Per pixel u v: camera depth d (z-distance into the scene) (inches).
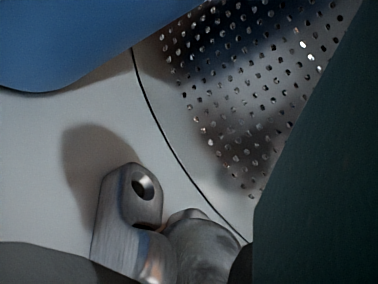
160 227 7.98
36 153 7.22
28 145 7.19
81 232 7.16
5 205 6.67
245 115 8.14
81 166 7.57
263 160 8.23
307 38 7.63
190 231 7.23
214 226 7.48
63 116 7.72
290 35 7.72
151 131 8.63
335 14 7.45
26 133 7.25
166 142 8.74
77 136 7.73
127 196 7.37
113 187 7.43
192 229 7.25
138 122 8.54
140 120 8.58
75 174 7.46
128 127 8.37
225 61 8.15
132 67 8.95
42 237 6.79
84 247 7.09
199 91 8.36
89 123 7.95
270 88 7.93
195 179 8.64
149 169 8.29
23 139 7.18
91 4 6.22
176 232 7.03
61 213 7.09
